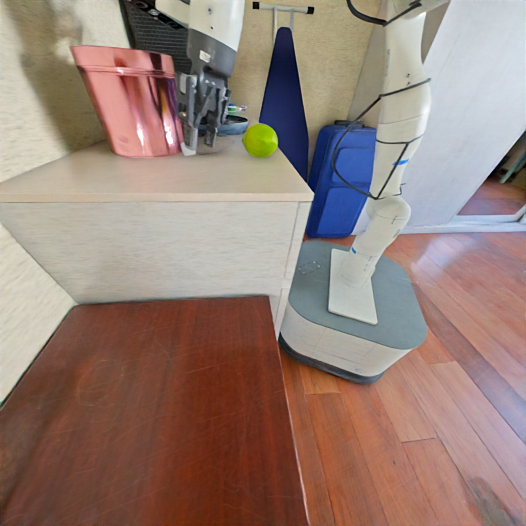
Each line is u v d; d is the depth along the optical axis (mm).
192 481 207
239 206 272
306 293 696
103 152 382
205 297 398
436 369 804
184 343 318
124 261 318
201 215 276
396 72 379
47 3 335
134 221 272
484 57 924
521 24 861
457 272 1256
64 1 370
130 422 241
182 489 203
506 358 849
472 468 592
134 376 279
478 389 754
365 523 509
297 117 1219
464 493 554
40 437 228
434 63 907
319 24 1192
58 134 349
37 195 238
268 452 226
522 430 665
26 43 299
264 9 1135
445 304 1059
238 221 287
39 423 238
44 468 210
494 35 877
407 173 1269
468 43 887
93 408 250
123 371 284
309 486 553
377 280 759
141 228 281
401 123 402
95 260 311
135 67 290
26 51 298
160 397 262
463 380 776
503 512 531
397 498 543
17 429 233
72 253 298
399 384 757
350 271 679
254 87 1358
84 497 197
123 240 291
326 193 1202
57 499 195
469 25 849
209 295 395
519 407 715
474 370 806
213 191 261
